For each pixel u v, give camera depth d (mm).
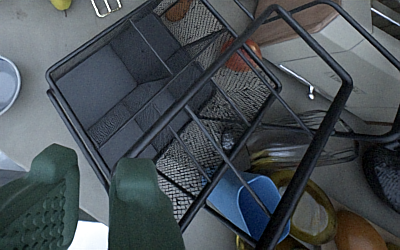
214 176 224
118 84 373
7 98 339
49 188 79
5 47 376
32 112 344
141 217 67
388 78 338
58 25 411
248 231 256
